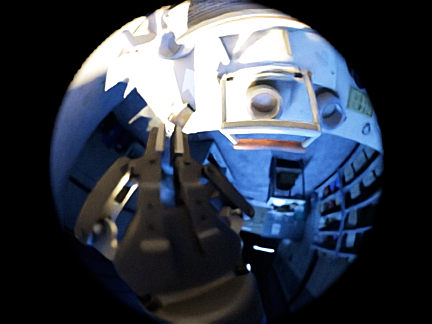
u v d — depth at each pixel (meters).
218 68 0.172
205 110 0.334
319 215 1.668
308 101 0.158
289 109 0.214
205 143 1.766
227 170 2.547
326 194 1.316
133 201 4.018
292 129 0.138
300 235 2.227
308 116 0.195
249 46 0.098
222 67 0.168
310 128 0.117
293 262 1.741
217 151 1.934
